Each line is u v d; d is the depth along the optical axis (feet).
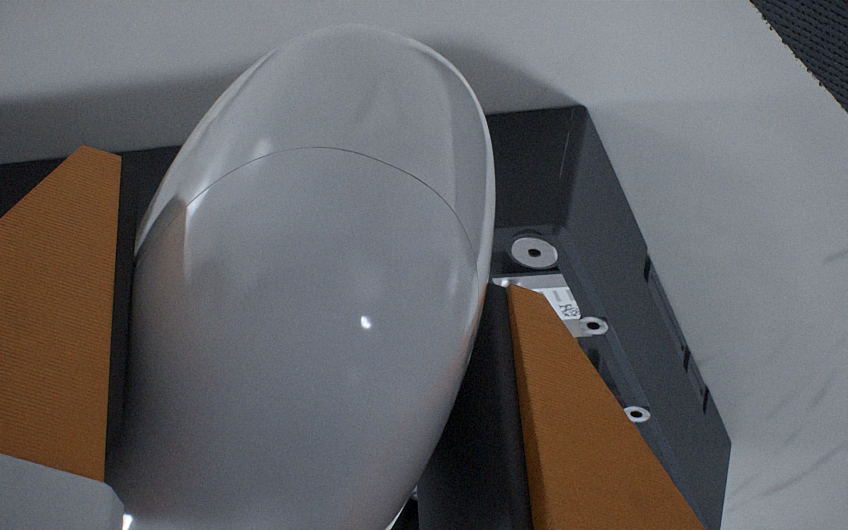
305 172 0.485
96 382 0.469
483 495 0.535
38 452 0.443
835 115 1.011
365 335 0.476
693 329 1.185
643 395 1.102
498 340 0.561
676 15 0.976
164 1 1.040
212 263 0.482
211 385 0.478
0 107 1.141
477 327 0.524
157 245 0.508
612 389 1.197
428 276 0.485
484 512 0.531
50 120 1.142
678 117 1.037
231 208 0.487
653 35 0.991
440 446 0.573
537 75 1.032
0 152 1.176
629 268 1.091
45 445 0.445
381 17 1.019
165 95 1.103
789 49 0.979
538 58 1.021
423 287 0.484
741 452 1.285
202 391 0.479
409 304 0.481
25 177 1.167
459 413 0.567
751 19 0.968
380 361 0.478
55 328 0.476
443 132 0.510
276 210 0.480
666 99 1.027
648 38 0.993
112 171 0.532
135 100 1.112
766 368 1.203
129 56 1.082
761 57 0.988
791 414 1.238
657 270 1.146
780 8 0.915
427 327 0.485
